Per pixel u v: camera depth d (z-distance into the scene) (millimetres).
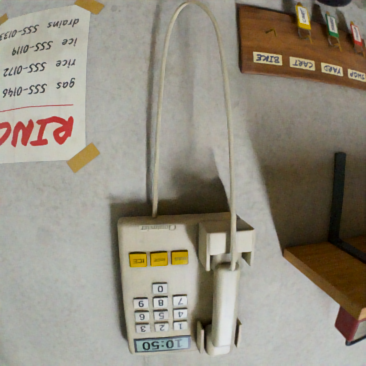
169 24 388
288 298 534
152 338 459
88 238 454
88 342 482
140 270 438
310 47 452
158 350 465
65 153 428
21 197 426
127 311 446
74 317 470
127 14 409
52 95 410
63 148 426
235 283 411
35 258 444
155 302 446
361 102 498
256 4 438
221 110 457
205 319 470
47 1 380
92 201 446
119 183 449
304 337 564
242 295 515
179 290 453
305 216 511
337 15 463
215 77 448
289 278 527
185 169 462
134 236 428
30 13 377
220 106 456
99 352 489
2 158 411
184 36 430
